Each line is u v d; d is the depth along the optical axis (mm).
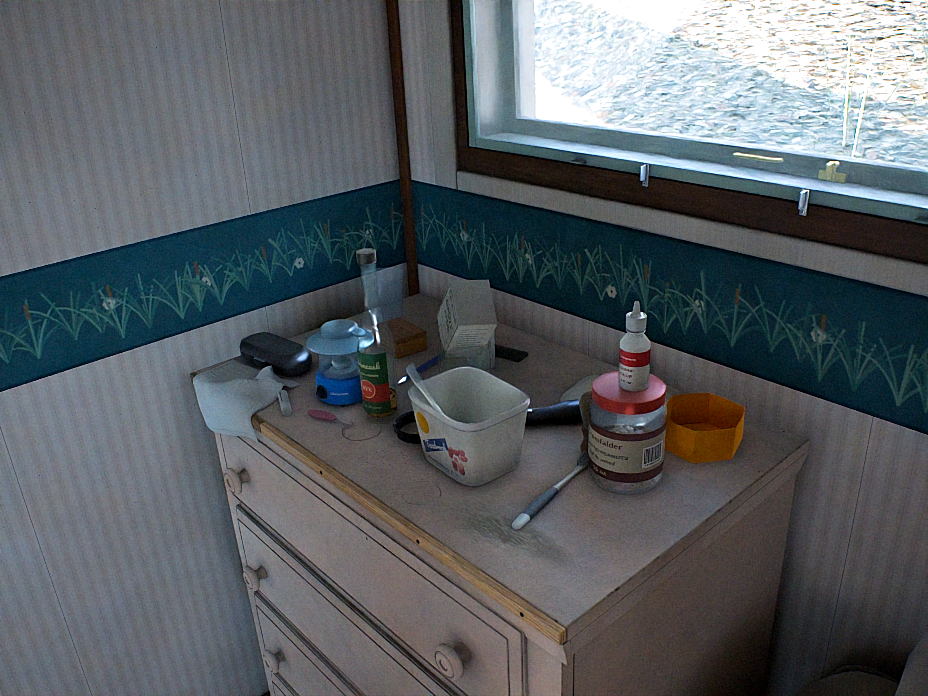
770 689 1418
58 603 1493
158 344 1491
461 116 1553
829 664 1303
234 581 1758
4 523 1385
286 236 1610
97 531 1509
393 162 1734
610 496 1051
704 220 1212
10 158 1237
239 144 1488
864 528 1181
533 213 1500
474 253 1663
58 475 1429
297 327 1687
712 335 1283
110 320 1417
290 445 1209
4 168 1235
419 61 1606
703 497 1038
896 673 1211
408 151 1718
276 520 1360
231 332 1586
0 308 1288
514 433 1082
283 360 1400
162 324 1485
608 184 1337
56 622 1501
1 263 1270
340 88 1597
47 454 1405
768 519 1165
